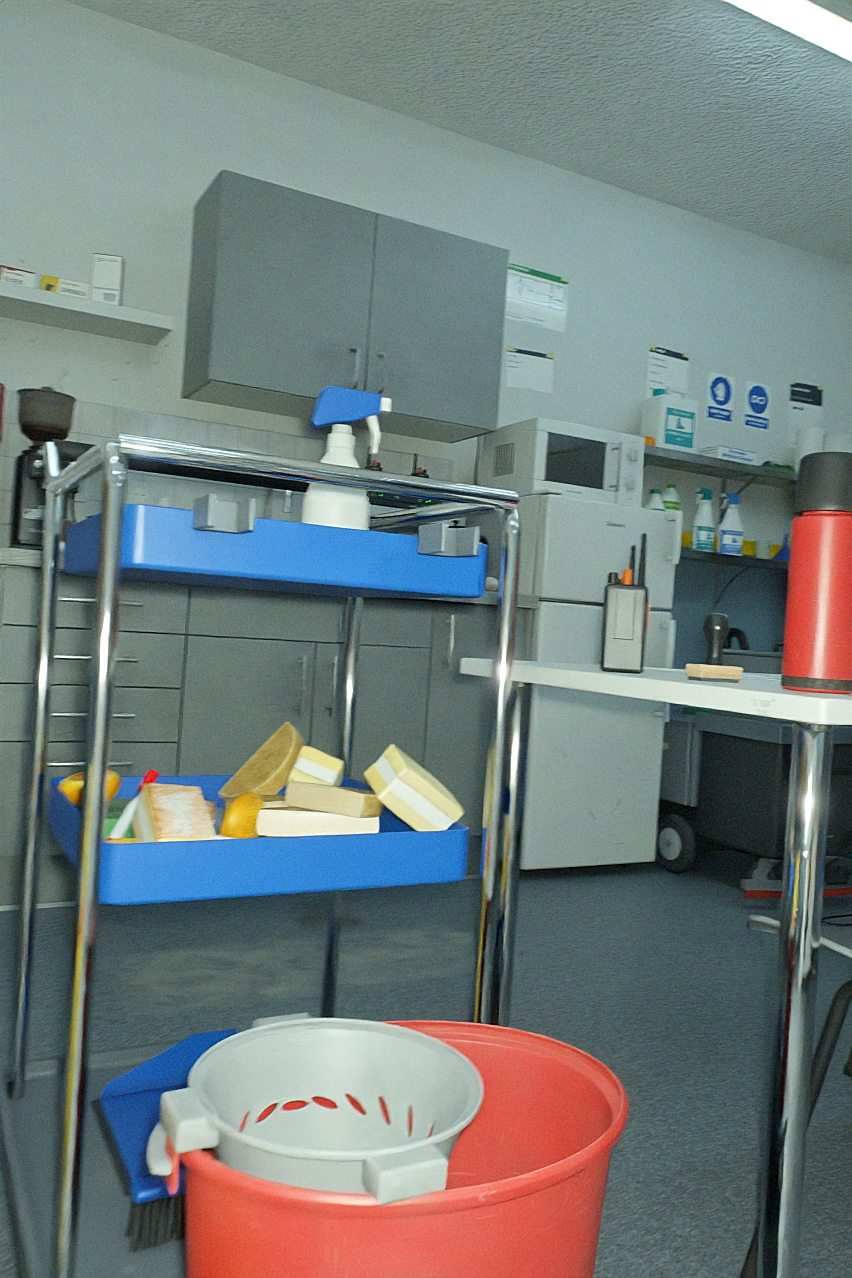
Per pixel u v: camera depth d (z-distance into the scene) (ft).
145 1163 3.718
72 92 9.850
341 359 10.143
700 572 13.894
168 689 8.575
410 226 10.460
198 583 4.187
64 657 8.032
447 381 10.725
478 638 10.015
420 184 11.673
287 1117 2.703
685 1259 4.143
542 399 12.568
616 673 4.194
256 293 9.705
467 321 10.817
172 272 10.362
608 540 10.626
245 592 8.868
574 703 10.484
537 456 10.772
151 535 3.064
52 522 4.147
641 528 10.831
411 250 10.475
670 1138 5.152
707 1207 4.539
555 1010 6.818
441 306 10.662
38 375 9.785
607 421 13.057
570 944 8.314
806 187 12.660
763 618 14.489
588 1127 2.802
